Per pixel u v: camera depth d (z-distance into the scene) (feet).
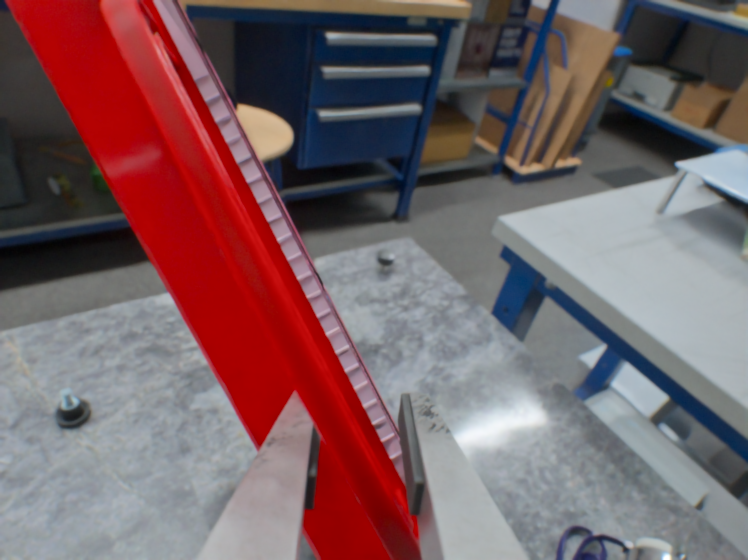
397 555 0.347
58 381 1.489
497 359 1.864
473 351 1.876
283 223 0.413
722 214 2.461
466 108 8.363
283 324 0.303
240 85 6.771
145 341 1.660
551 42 8.618
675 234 2.206
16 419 1.374
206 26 6.520
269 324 0.302
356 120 5.756
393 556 0.347
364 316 1.930
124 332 1.676
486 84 7.492
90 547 1.160
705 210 2.465
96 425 1.399
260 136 4.039
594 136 11.701
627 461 1.597
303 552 1.226
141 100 0.398
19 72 5.763
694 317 1.729
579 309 1.926
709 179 2.116
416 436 0.370
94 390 1.485
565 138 8.609
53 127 6.285
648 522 1.441
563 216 2.166
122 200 0.403
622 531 1.406
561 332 5.890
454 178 8.696
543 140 8.568
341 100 5.487
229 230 0.297
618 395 3.865
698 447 4.860
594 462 1.573
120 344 1.634
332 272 2.112
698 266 2.014
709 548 1.409
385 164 7.171
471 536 0.277
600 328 1.866
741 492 3.590
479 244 7.129
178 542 1.198
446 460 0.340
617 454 1.612
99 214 5.142
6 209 4.958
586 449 1.608
